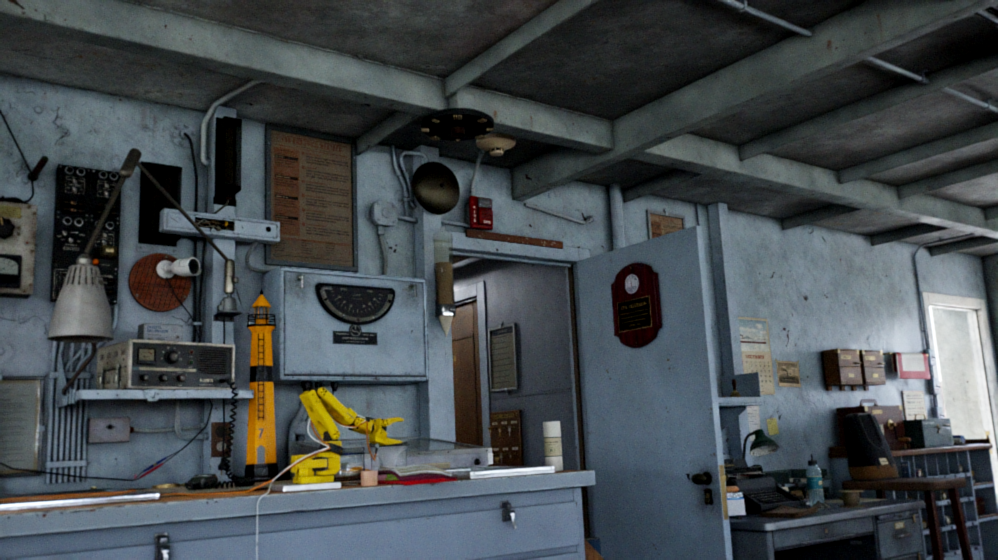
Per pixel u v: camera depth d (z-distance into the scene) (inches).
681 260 141.99
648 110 131.32
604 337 155.72
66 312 92.83
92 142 116.41
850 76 124.96
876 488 170.08
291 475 119.88
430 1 98.44
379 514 86.94
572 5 97.44
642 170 164.23
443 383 138.93
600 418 155.08
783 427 193.70
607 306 155.66
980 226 203.78
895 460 194.31
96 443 110.21
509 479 95.23
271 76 105.10
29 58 107.60
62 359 109.60
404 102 114.94
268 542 79.49
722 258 186.82
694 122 123.66
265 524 79.98
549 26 100.64
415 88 116.25
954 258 255.62
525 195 155.69
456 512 92.27
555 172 148.66
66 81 114.53
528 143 146.51
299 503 80.66
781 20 104.83
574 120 133.10
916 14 97.60
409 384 138.80
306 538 81.68
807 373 202.59
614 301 153.24
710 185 176.21
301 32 104.25
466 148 147.53
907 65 122.08
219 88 118.94
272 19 100.82
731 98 118.41
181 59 99.52
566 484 99.84
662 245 145.70
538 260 161.83
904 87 128.40
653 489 143.47
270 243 125.02
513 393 183.22
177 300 118.62
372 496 85.17
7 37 102.10
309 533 81.94
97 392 98.20
